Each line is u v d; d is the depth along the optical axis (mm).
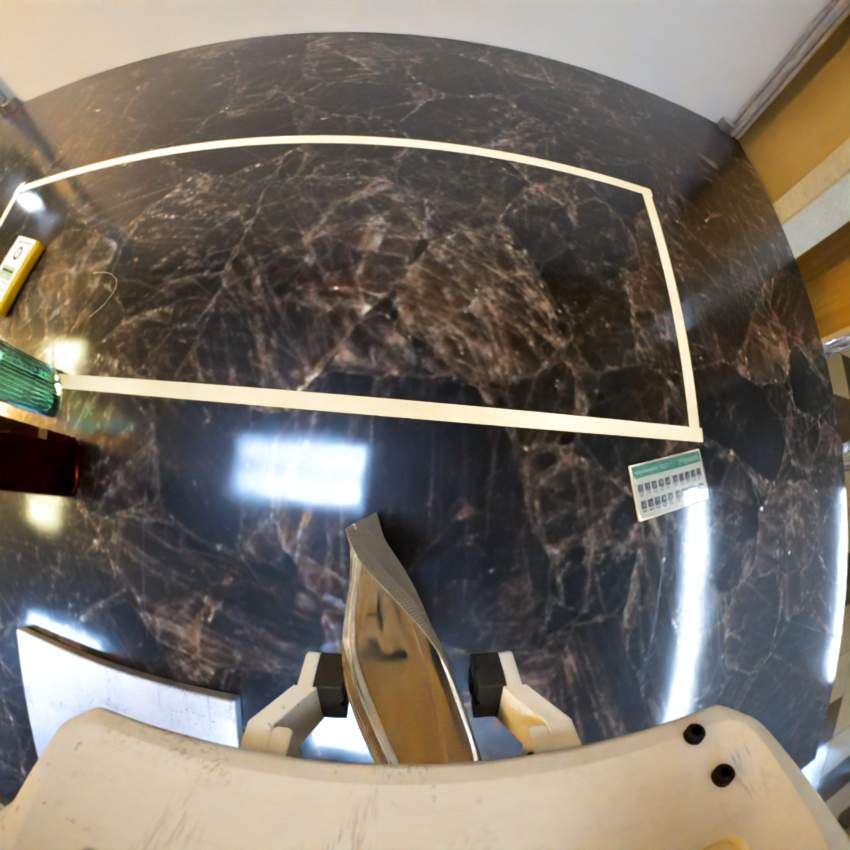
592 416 363
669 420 375
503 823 53
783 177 517
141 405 308
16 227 326
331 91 433
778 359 427
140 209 354
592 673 305
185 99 408
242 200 371
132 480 292
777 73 391
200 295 340
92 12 287
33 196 340
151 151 377
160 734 62
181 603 275
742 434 386
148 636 261
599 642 313
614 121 497
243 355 332
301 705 92
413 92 449
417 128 428
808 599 351
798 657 330
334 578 300
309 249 366
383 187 396
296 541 303
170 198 362
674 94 543
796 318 457
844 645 1167
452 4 435
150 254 343
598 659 309
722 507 361
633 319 397
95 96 401
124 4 303
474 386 354
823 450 407
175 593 276
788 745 297
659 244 434
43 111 384
